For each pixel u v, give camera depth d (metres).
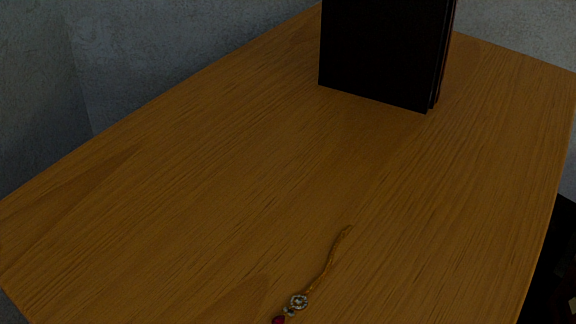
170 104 0.514
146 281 0.329
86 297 0.313
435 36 0.448
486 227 0.372
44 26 0.769
